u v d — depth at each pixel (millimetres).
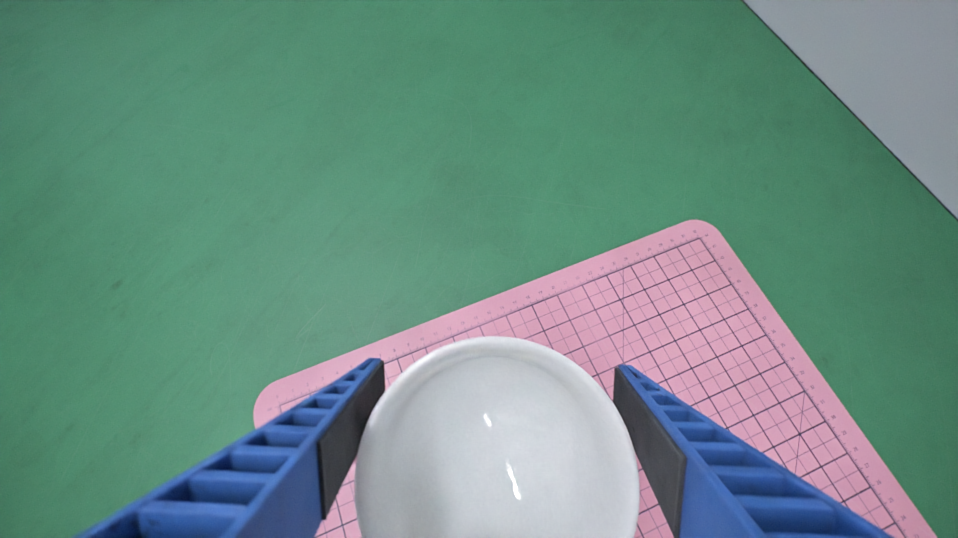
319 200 432
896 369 364
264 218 424
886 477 329
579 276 396
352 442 104
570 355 367
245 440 84
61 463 338
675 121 470
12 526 321
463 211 426
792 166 446
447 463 141
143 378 363
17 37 525
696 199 431
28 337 378
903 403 353
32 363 369
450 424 144
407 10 541
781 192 433
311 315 385
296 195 434
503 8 542
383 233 417
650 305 384
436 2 547
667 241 409
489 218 423
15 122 473
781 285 394
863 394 356
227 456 80
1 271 403
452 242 413
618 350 369
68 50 516
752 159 450
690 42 517
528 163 449
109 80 496
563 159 450
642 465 102
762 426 344
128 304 389
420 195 434
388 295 392
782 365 363
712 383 357
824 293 391
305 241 414
